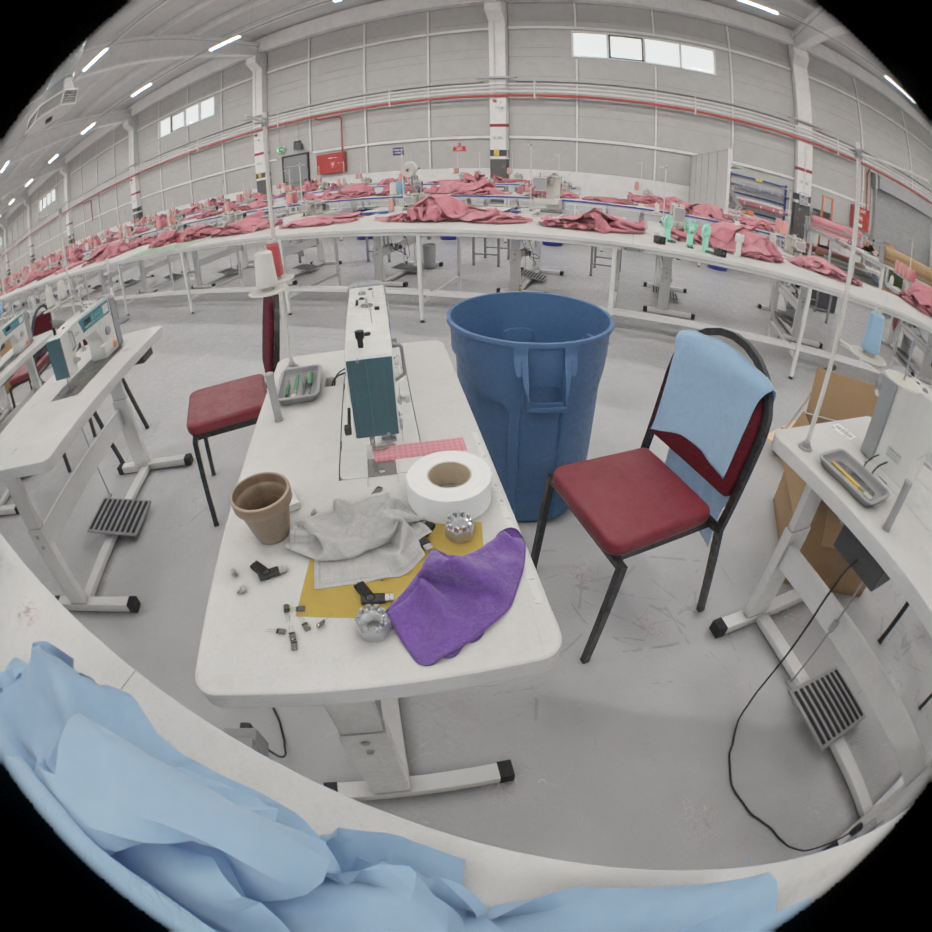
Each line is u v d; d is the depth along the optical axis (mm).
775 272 2841
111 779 228
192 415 1808
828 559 1490
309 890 238
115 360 1681
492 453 1848
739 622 1454
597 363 1675
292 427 1164
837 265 7379
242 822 246
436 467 937
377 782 988
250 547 819
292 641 653
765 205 10441
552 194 4761
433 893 297
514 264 4542
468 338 1637
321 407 1245
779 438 1100
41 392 1492
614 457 1524
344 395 1297
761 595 1397
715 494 1436
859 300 2657
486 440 1833
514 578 755
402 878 285
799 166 9506
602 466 1485
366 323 1030
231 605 706
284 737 1193
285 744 1168
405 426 1157
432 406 1236
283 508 785
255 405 1855
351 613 707
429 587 718
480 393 1716
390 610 698
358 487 966
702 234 3027
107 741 271
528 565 790
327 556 784
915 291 2839
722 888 254
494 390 1673
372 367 914
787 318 4350
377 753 882
